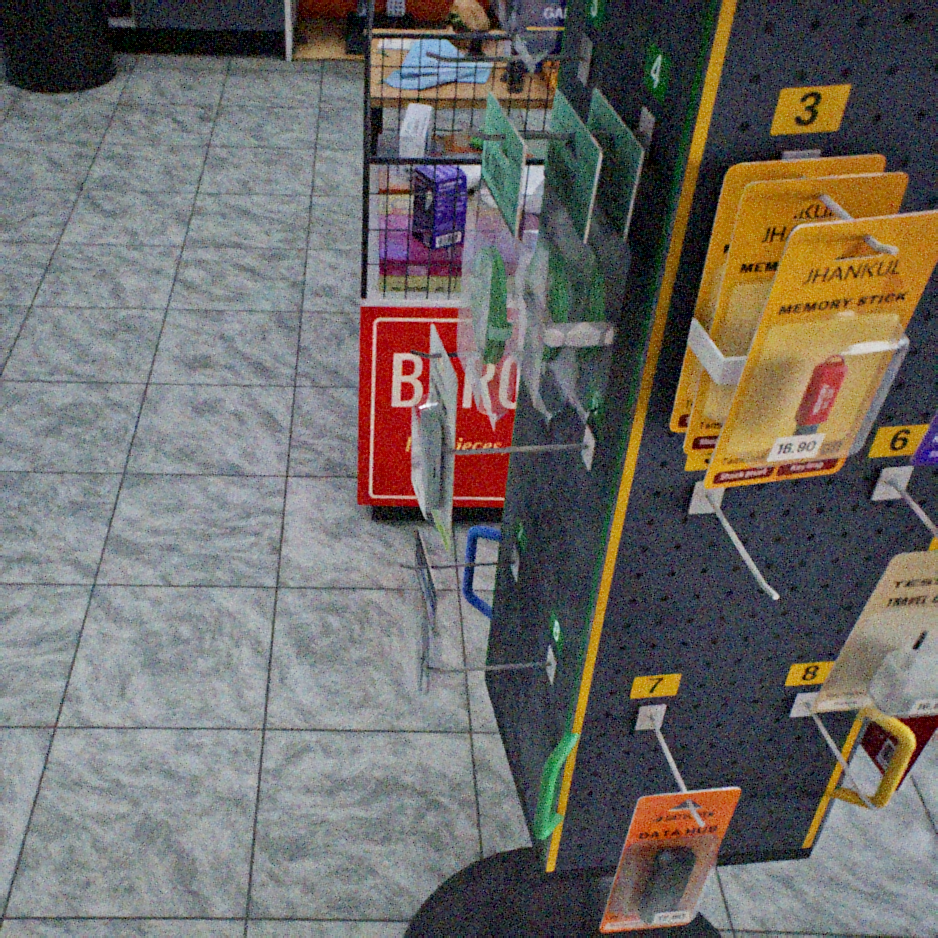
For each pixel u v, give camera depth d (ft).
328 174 11.633
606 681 3.073
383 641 6.724
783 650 3.083
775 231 2.148
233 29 13.816
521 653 3.680
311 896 5.466
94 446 8.127
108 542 7.355
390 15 14.266
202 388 8.701
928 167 2.246
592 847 3.550
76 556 7.250
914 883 5.595
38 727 6.214
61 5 12.590
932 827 5.835
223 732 6.198
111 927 5.340
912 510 2.816
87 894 5.465
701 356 2.308
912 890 5.567
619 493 2.662
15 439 8.175
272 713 6.302
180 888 5.491
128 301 9.666
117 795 5.886
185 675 6.504
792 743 3.343
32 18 12.628
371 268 6.699
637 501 2.685
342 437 8.251
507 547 3.757
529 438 3.391
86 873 5.549
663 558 2.812
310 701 6.370
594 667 3.032
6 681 6.458
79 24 12.792
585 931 4.598
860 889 5.562
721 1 1.999
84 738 6.159
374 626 6.816
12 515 7.544
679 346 2.427
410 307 6.455
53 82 13.041
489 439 7.016
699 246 2.284
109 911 5.400
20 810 5.815
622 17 2.450
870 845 5.746
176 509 7.613
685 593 2.899
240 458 8.046
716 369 2.244
